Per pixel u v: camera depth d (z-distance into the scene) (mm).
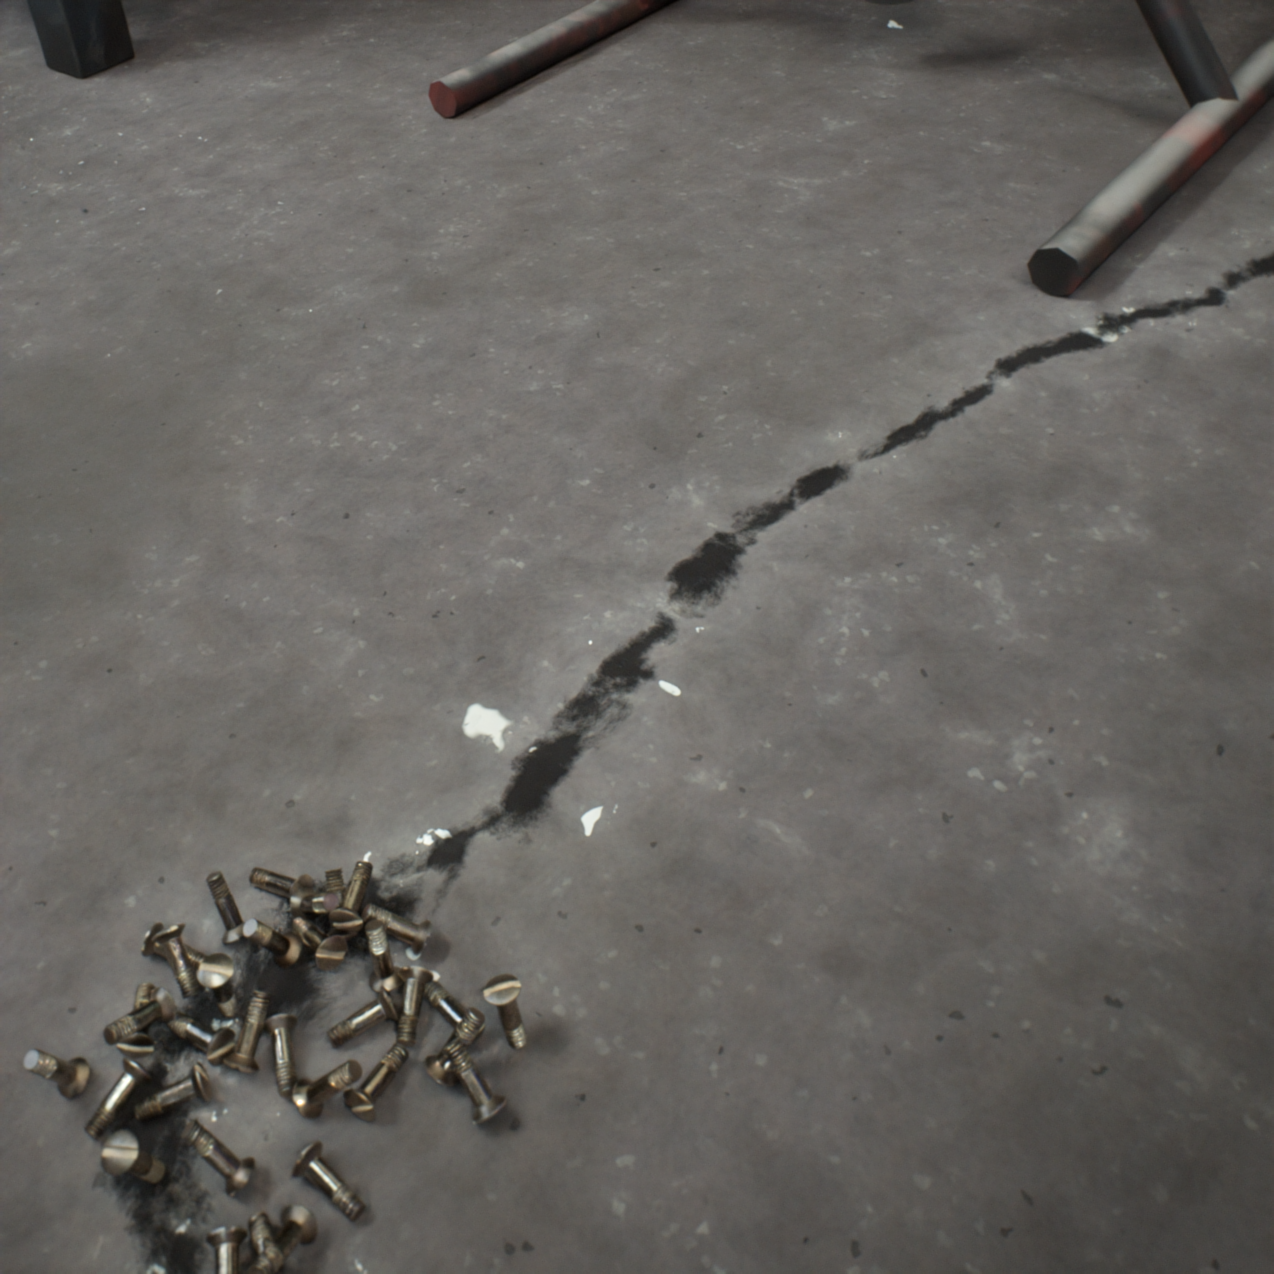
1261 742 428
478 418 614
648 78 909
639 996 381
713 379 619
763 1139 346
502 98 908
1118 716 442
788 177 772
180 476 603
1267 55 776
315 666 499
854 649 477
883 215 725
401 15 1063
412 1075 369
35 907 427
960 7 952
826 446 571
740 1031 370
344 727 473
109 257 782
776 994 377
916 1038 363
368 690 486
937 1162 337
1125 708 444
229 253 770
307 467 598
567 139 845
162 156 891
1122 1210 324
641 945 394
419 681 487
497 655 493
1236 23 879
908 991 374
